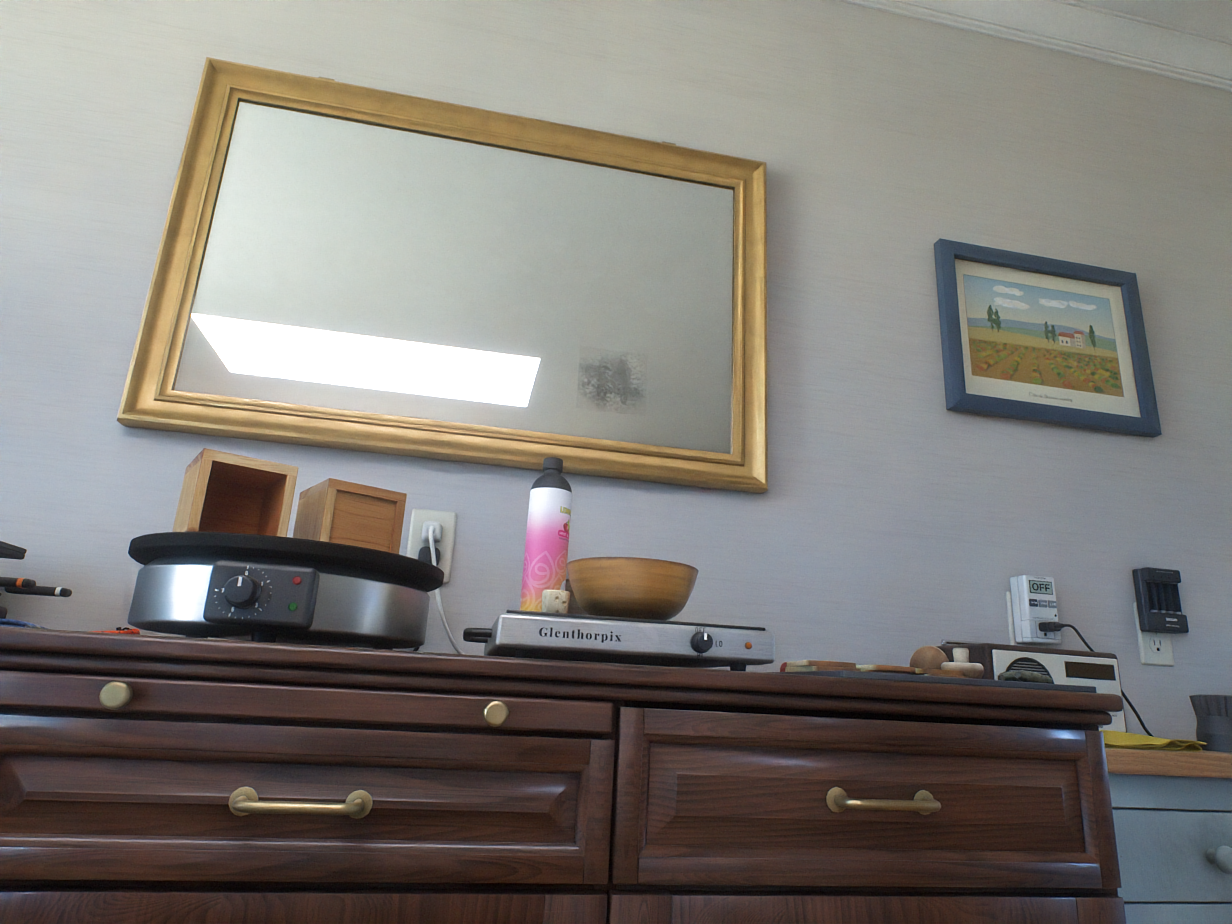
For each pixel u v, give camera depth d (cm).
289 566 72.2
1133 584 147.3
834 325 149.1
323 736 65.6
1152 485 154.4
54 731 61.8
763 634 78.6
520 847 66.7
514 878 65.7
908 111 167.7
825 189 157.4
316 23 143.5
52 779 61.4
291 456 121.7
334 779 65.6
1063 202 169.9
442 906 64.0
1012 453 149.6
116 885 61.6
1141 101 183.8
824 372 145.8
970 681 79.5
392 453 124.0
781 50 165.0
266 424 119.4
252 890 62.2
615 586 81.7
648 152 147.6
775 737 73.4
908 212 160.3
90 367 119.1
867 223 157.3
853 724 75.3
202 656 64.7
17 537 110.9
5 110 127.1
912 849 74.2
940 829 74.9
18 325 118.6
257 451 120.9
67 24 133.4
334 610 75.6
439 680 68.7
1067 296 161.4
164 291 121.7
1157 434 154.4
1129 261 169.3
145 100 132.6
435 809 66.0
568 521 97.1
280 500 84.3
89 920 58.9
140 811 62.0
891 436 145.1
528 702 69.8
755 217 148.6
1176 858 94.6
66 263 122.6
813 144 159.9
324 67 141.4
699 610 128.6
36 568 110.3
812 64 165.7
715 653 77.1
